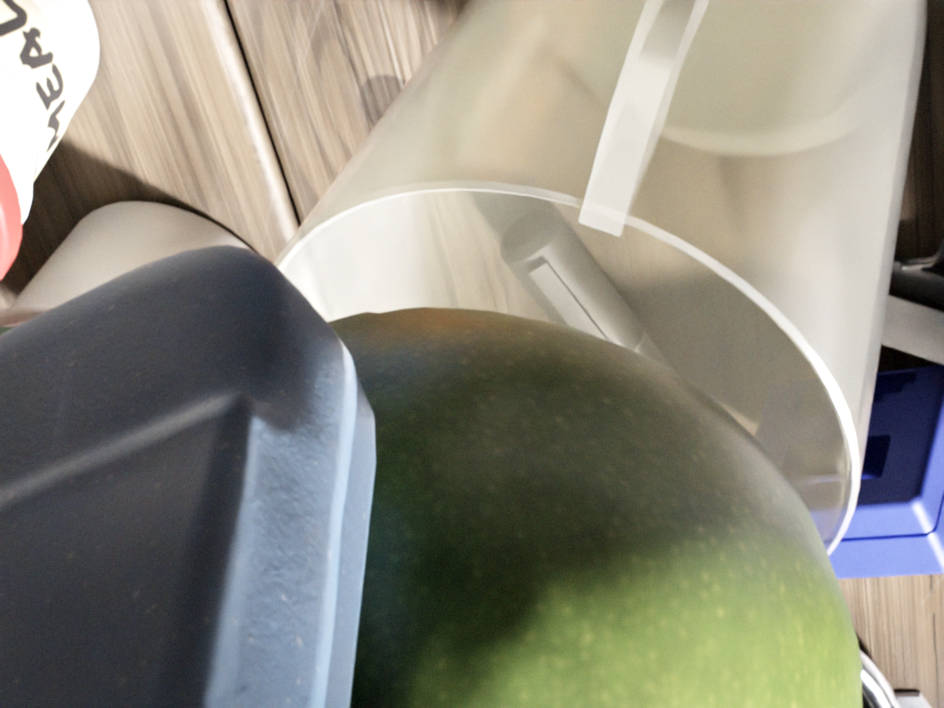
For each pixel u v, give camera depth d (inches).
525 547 4.92
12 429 4.56
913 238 18.28
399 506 4.93
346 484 4.20
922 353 18.34
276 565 3.79
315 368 4.29
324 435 4.18
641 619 4.97
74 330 4.73
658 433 5.38
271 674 3.61
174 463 3.93
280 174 20.89
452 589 4.84
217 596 3.58
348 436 4.29
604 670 4.89
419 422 5.11
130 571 3.71
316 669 3.76
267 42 19.31
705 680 5.05
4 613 3.86
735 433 5.70
